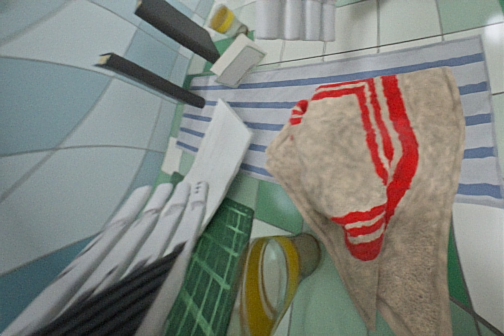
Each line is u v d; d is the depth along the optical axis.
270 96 0.364
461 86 0.230
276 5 0.147
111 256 0.136
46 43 0.379
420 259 0.160
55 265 0.369
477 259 0.149
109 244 0.145
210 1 0.778
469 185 0.173
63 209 0.373
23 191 0.351
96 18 0.440
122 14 0.491
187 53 0.664
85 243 0.388
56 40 0.388
